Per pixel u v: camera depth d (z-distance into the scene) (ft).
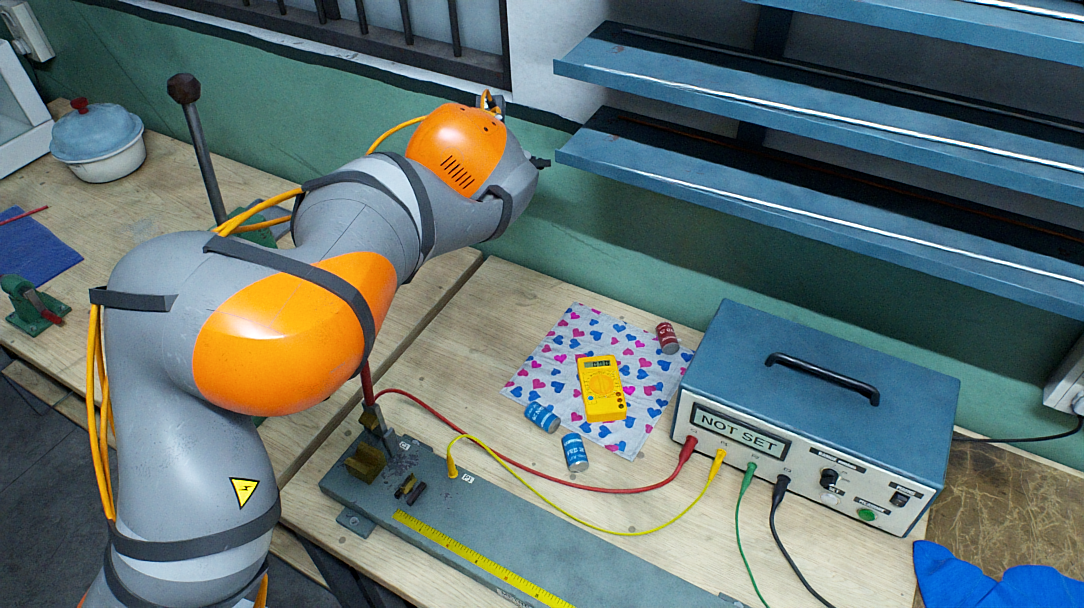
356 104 4.665
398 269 2.171
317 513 3.556
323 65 4.579
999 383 3.528
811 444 3.197
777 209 2.952
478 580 3.211
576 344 4.323
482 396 4.062
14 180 5.806
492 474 3.693
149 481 1.851
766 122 2.638
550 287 4.695
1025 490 3.520
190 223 5.307
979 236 2.794
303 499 3.615
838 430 3.200
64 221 5.375
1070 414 3.430
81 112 5.487
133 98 6.145
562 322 4.459
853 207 2.949
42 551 6.354
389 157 2.371
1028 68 2.576
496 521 3.362
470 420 3.944
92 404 1.937
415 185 2.315
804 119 2.554
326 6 4.541
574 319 4.474
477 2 3.991
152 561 1.848
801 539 3.384
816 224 2.875
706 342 3.606
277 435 3.904
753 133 3.283
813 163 3.186
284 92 4.978
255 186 5.628
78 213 5.443
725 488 3.595
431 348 4.337
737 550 3.356
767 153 3.253
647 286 4.383
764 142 3.336
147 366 1.798
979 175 2.361
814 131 2.564
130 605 1.909
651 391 4.049
